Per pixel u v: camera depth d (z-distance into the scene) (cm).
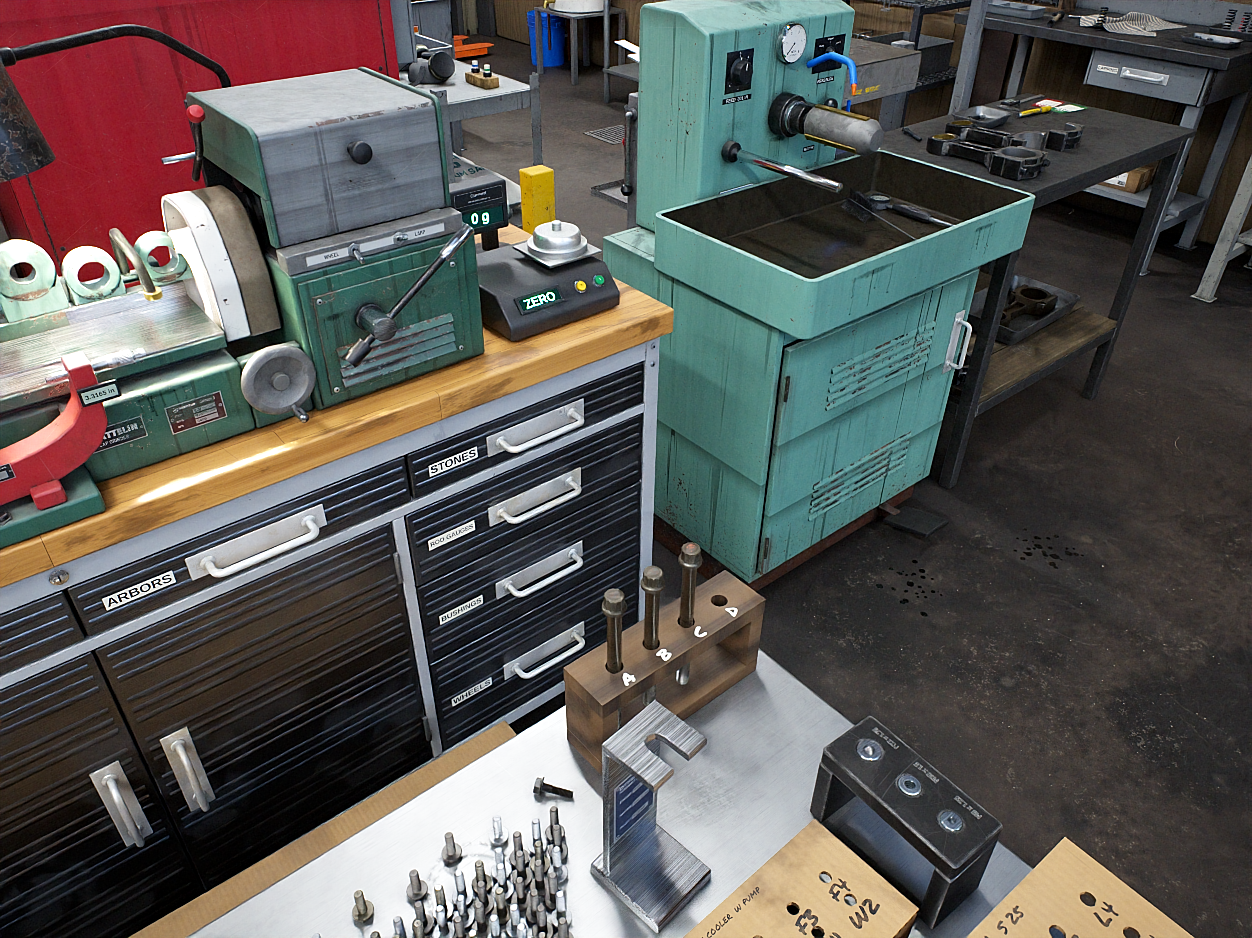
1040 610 232.2
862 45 314.6
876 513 260.6
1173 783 190.9
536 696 185.1
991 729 201.9
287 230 117.0
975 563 246.6
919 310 214.7
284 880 79.9
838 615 230.3
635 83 679.1
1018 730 201.7
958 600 235.0
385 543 141.0
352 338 125.9
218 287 117.7
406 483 138.3
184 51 121.3
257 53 226.6
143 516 112.7
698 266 194.1
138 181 222.8
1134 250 286.4
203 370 117.3
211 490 116.9
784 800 86.7
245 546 125.1
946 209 229.9
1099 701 208.5
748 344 195.1
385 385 133.1
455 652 163.0
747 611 92.3
